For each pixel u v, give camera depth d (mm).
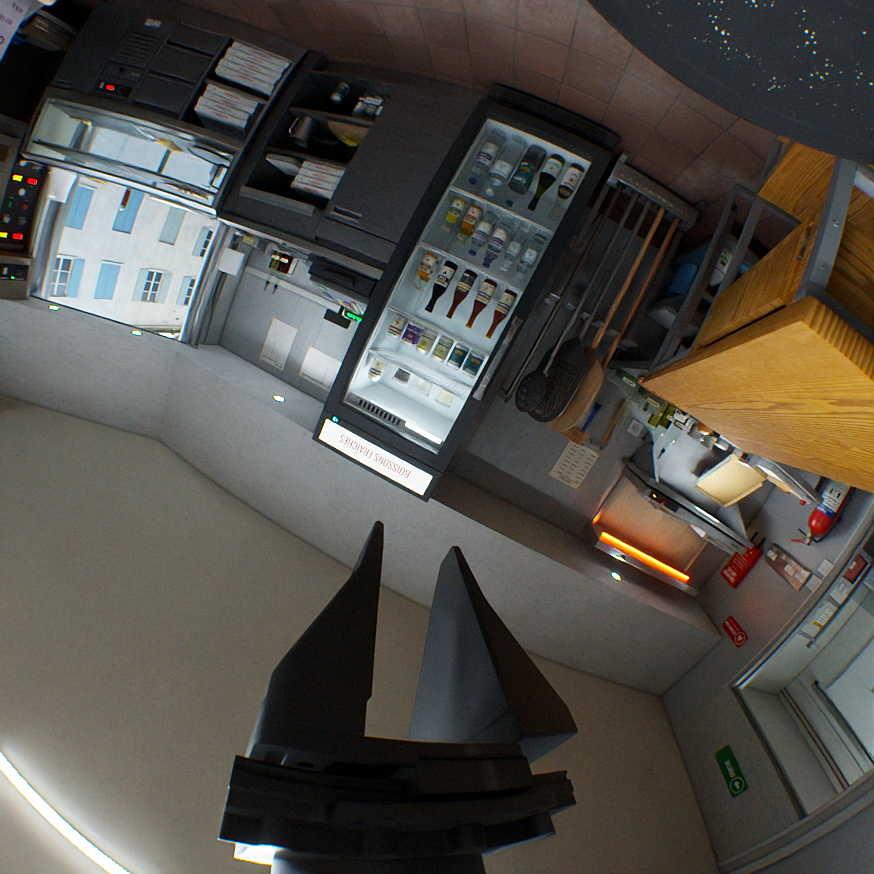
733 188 889
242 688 969
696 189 1074
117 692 682
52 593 772
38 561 813
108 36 568
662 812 952
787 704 2023
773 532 1657
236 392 1720
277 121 1248
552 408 1493
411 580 1827
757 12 59
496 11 652
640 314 1430
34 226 1062
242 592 1351
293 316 2048
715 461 1850
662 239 1592
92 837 284
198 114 1091
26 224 1039
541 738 68
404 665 1423
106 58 639
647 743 1387
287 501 1830
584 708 1544
